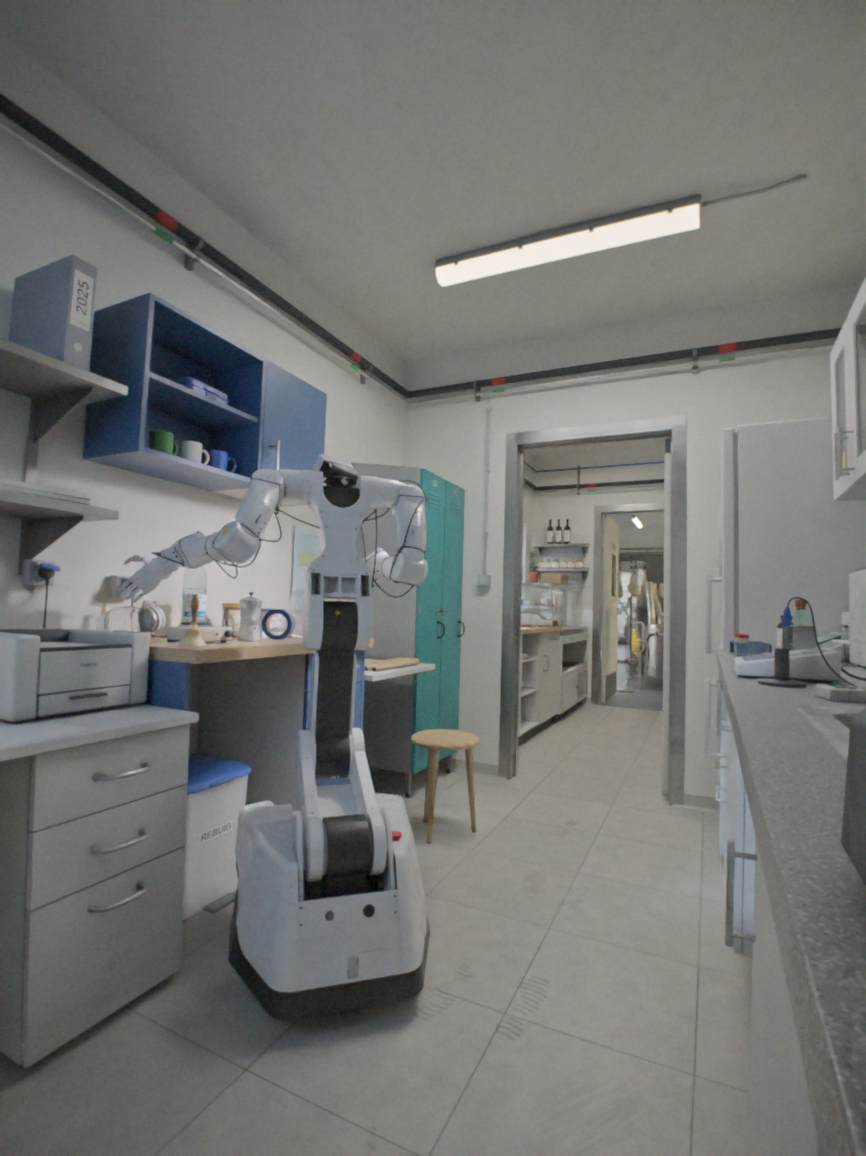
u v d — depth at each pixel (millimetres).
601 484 6404
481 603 3610
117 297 2009
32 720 1375
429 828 2486
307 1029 1354
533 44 1666
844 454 1993
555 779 3495
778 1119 556
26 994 1162
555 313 3249
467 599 3653
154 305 1839
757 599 2316
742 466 2370
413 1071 1237
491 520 3615
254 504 1615
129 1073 1194
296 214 2467
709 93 1803
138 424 1769
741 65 1698
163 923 1468
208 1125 1079
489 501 3629
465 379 3756
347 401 3322
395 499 1895
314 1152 1033
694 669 3052
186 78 1804
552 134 1999
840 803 420
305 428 2498
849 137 1938
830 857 324
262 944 1405
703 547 3070
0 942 1209
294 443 2432
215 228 2413
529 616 4978
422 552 1790
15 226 1695
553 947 1728
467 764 2632
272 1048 1288
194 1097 1143
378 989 1381
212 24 1623
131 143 2043
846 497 2115
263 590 2700
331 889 1459
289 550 2867
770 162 2076
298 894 1403
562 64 1728
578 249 2485
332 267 2862
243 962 1456
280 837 1588
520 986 1540
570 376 3449
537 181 2232
